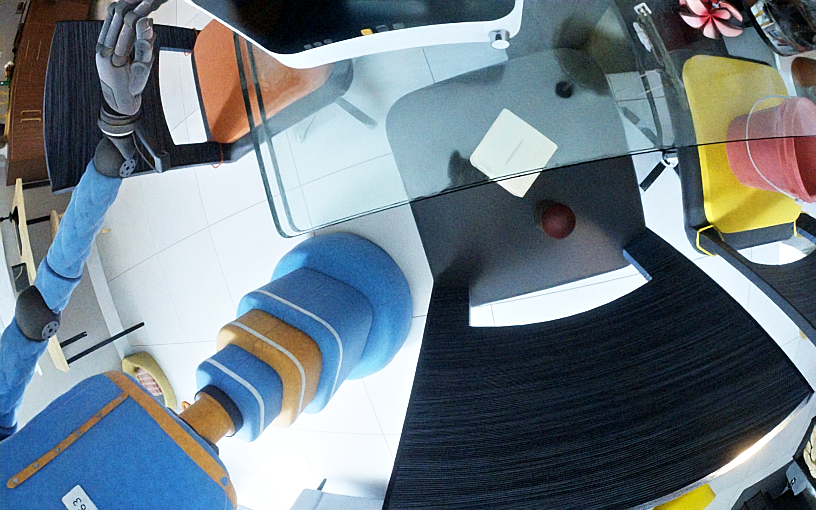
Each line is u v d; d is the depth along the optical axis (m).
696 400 0.197
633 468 0.192
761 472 0.726
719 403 0.172
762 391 0.134
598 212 0.478
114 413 0.322
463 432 0.306
